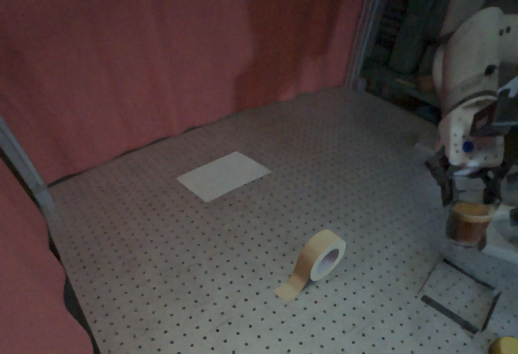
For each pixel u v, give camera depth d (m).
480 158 0.445
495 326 0.508
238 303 0.537
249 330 0.512
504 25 0.422
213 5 0.653
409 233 0.619
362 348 0.492
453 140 0.444
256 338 0.505
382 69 1.586
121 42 0.611
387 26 1.509
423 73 1.506
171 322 0.523
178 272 0.574
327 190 0.687
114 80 0.651
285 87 0.906
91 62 0.608
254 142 0.801
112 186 0.722
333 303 0.534
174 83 0.727
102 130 0.719
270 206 0.659
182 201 0.677
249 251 0.603
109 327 0.522
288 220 0.636
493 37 0.420
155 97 0.731
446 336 0.500
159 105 0.750
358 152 0.774
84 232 0.642
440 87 0.530
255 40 0.751
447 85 0.459
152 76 0.686
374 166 0.741
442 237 0.619
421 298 0.532
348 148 0.784
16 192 0.534
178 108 0.782
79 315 1.516
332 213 0.647
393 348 0.494
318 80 0.942
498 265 0.577
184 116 0.819
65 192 0.723
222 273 0.570
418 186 0.702
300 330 0.510
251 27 0.725
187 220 0.644
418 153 0.778
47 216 0.680
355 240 0.607
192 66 0.718
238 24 0.708
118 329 0.520
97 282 0.571
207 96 0.798
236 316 0.525
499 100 0.374
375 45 1.605
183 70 0.721
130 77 0.666
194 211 0.657
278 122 0.861
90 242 0.625
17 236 0.424
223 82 0.801
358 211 0.651
